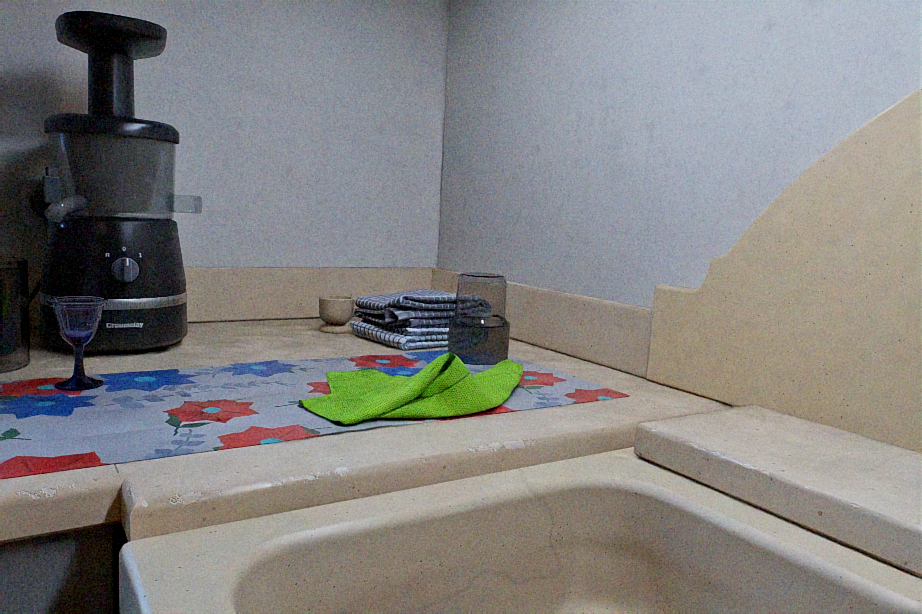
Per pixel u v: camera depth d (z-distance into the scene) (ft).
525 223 3.727
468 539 1.793
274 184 3.903
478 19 4.046
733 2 2.631
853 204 2.179
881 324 2.118
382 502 1.749
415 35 4.232
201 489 1.596
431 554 1.737
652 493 1.944
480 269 4.096
